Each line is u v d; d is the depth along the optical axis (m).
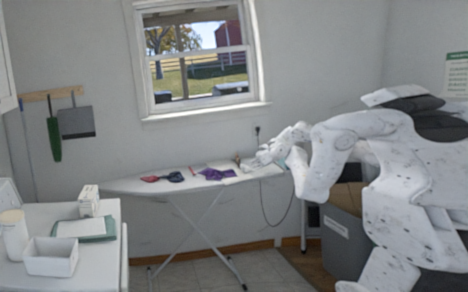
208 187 1.513
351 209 1.469
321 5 1.506
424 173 0.791
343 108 1.573
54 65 2.054
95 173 2.118
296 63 1.609
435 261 0.785
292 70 1.625
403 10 1.388
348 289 1.014
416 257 0.816
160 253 2.100
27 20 2.043
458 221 0.793
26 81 2.124
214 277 1.752
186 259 2.038
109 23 1.911
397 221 0.830
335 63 1.541
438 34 1.295
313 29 1.542
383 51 1.474
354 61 1.514
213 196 1.923
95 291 0.896
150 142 1.981
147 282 1.922
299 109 1.652
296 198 1.749
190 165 1.934
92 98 2.030
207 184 1.525
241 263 1.796
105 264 1.023
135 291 1.857
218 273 1.778
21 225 1.129
